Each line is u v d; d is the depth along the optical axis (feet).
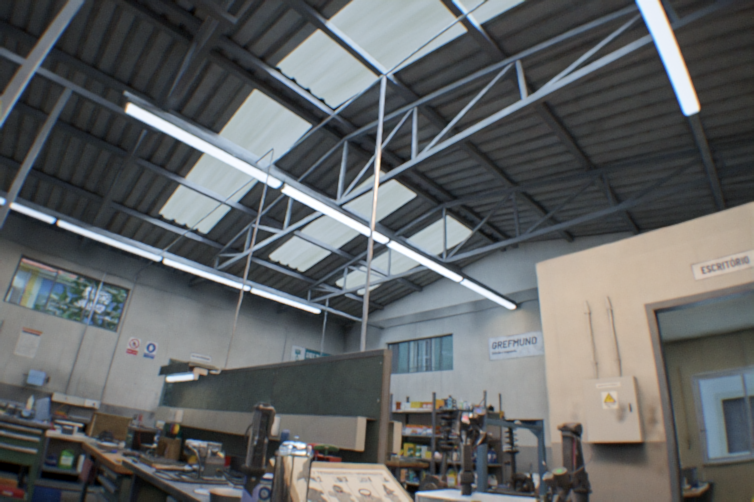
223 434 7.976
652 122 12.027
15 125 14.945
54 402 18.363
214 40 8.799
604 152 14.241
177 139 16.486
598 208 17.888
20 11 11.179
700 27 8.484
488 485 12.327
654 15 6.740
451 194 19.776
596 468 8.310
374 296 29.128
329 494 3.516
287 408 6.674
